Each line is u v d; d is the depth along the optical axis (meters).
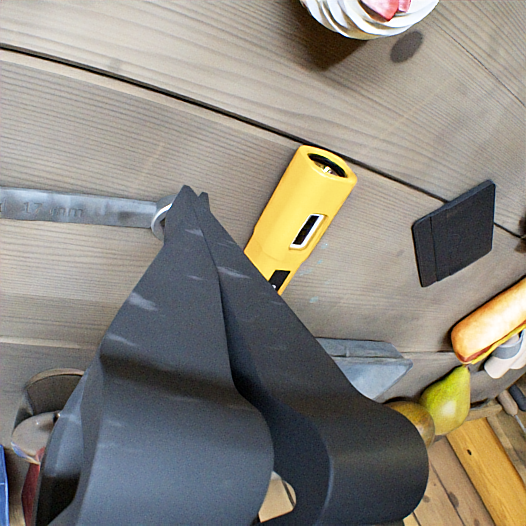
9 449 0.377
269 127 0.234
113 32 0.169
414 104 0.253
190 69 0.194
